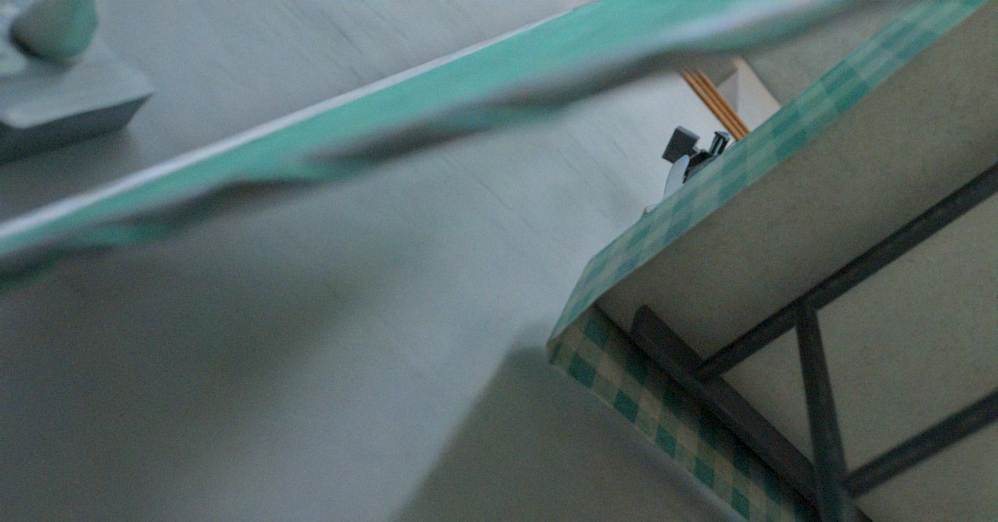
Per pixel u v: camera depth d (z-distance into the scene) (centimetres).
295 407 42.9
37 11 37.6
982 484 83.3
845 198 64.3
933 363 74.1
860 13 18.4
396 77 69.6
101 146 42.8
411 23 86.5
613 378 65.5
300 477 40.5
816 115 53.2
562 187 93.8
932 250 67.2
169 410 36.9
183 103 49.9
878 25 388.1
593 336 67.0
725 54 18.8
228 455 38.0
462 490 49.5
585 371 62.3
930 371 74.6
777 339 72.2
